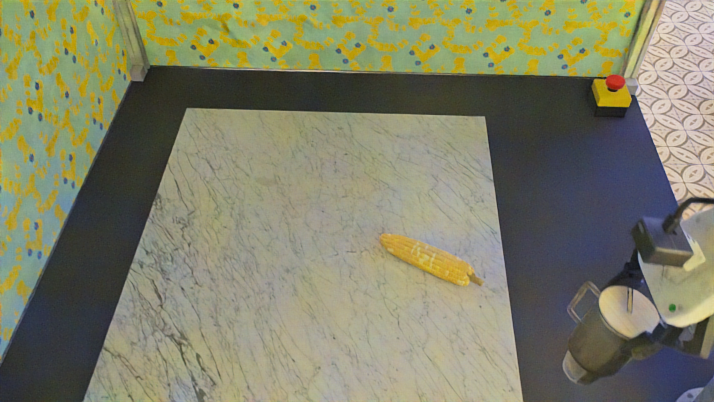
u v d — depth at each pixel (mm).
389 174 1290
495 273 1125
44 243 1134
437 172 1293
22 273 1066
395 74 1516
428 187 1265
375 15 1406
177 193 1257
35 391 980
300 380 989
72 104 1219
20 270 1060
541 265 1137
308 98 1456
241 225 1201
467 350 1023
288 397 971
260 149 1341
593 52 1450
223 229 1194
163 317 1066
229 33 1459
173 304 1084
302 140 1359
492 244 1168
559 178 1282
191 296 1094
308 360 1012
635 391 977
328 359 1013
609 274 1124
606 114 1400
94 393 976
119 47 1427
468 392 975
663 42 3069
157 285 1110
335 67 1516
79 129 1251
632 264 709
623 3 1356
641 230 610
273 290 1102
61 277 1123
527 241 1174
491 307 1077
